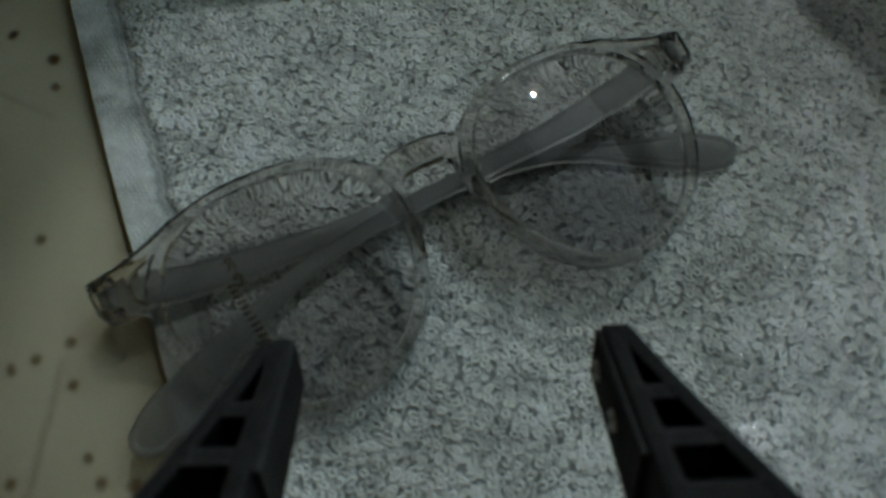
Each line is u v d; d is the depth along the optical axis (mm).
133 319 141
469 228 150
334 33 171
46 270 145
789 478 132
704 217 155
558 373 138
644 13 181
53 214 150
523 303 144
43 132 159
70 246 147
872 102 173
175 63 164
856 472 133
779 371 141
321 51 169
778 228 155
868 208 159
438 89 166
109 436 131
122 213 147
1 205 150
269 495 82
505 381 136
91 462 129
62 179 154
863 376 141
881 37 183
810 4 186
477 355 138
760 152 164
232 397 89
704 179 160
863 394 140
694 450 79
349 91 164
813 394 139
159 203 148
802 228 156
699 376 139
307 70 166
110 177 155
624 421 86
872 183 162
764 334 144
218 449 81
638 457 80
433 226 150
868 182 162
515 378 137
